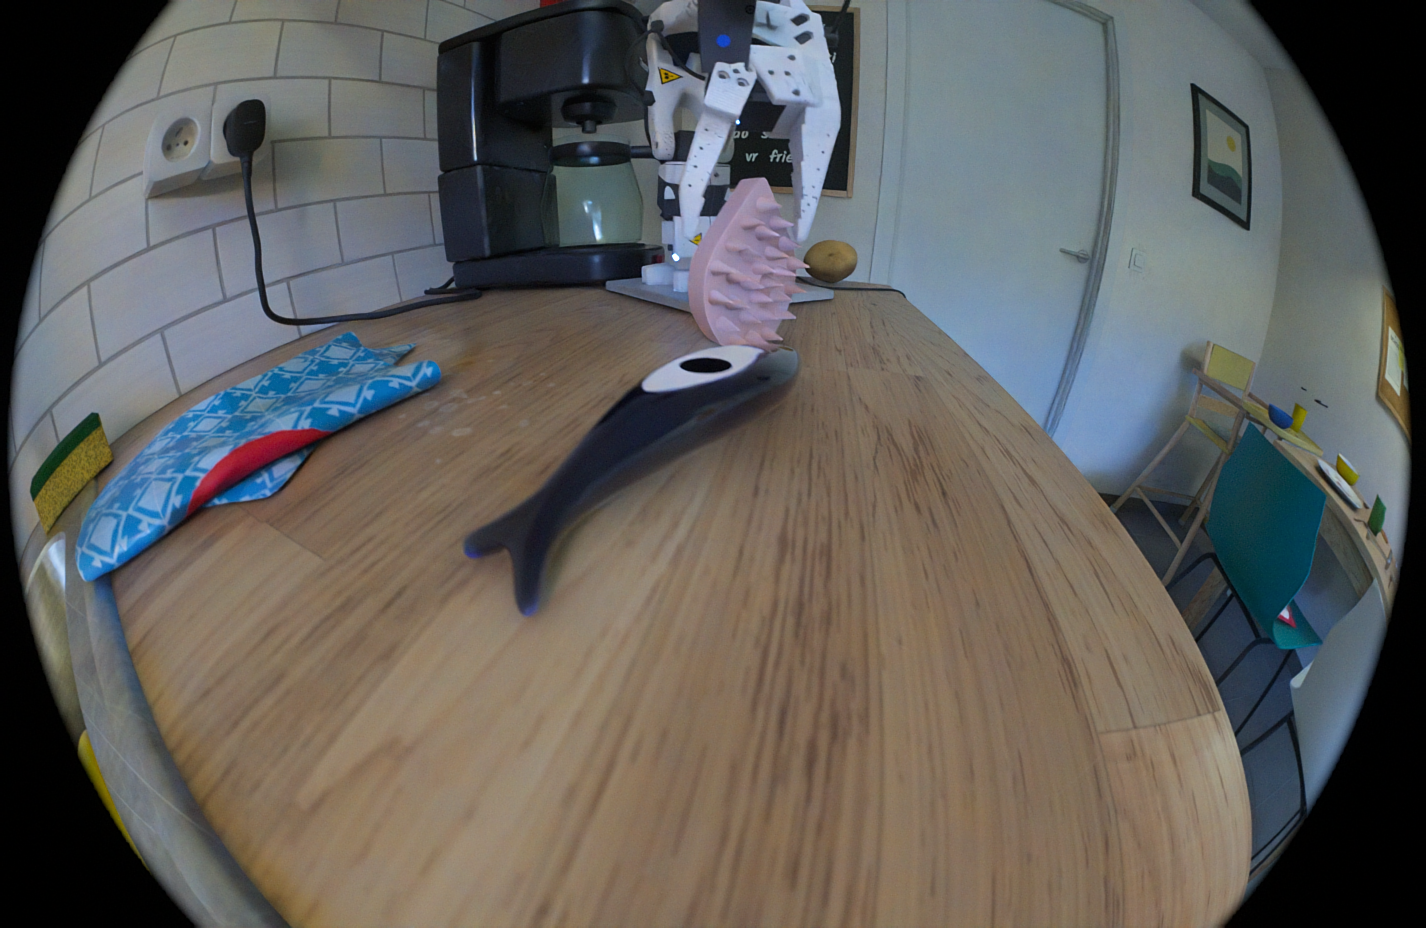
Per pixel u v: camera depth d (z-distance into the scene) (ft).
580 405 0.521
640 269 1.455
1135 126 2.634
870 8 3.029
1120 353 4.030
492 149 1.257
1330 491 0.997
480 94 1.104
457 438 0.442
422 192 1.430
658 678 0.210
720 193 0.957
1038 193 3.677
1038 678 0.192
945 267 4.456
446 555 0.282
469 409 0.512
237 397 0.439
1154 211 3.047
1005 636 0.222
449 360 0.707
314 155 0.898
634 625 0.240
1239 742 1.410
